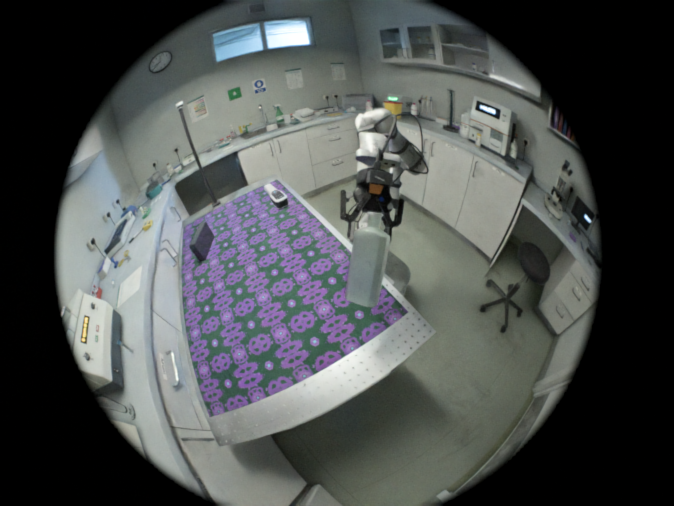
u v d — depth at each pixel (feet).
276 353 1.680
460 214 4.858
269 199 3.459
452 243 5.375
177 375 1.408
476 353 3.194
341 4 3.063
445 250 5.239
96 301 0.980
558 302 2.218
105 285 1.815
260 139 5.170
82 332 0.569
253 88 5.329
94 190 1.980
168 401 1.068
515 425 1.435
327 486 1.734
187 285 2.345
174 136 4.828
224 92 4.852
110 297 1.613
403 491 1.337
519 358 2.643
